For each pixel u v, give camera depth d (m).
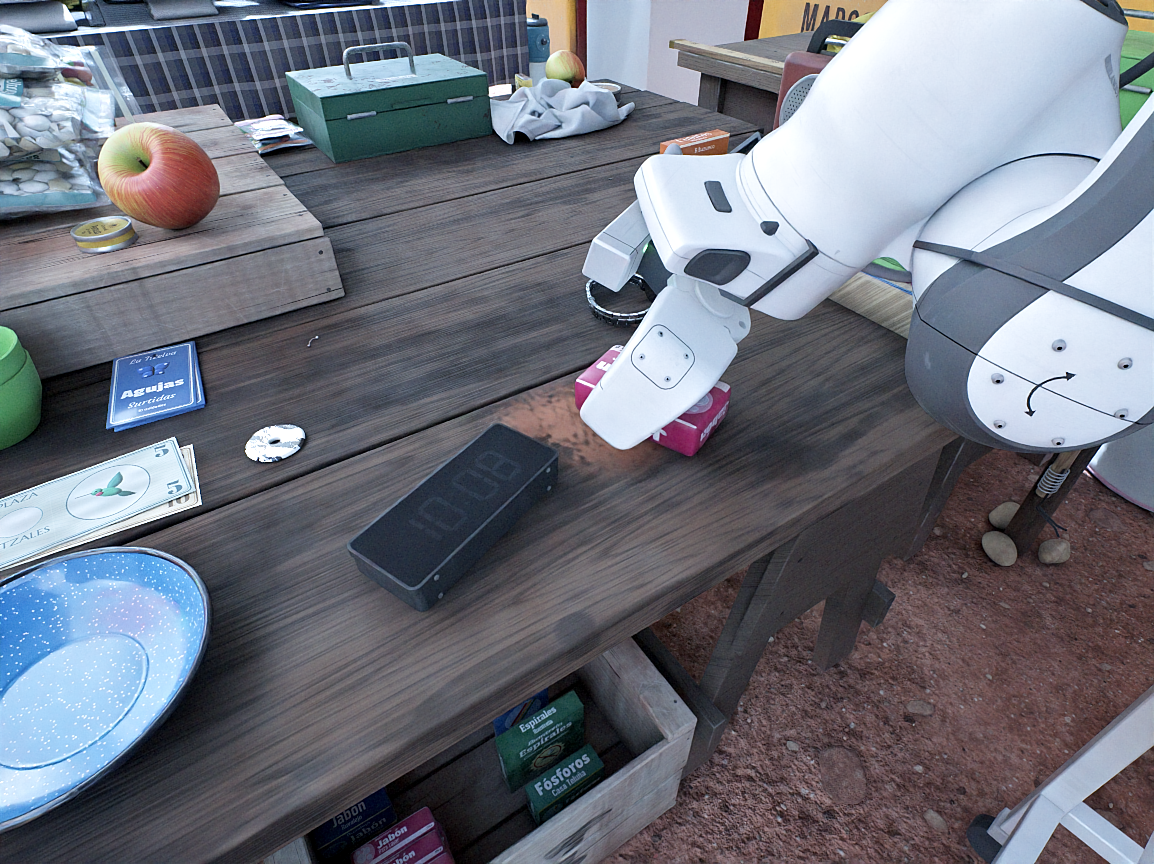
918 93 0.265
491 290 0.628
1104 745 0.656
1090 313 0.223
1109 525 1.312
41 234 0.551
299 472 0.436
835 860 0.871
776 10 2.813
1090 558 1.256
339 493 0.421
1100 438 0.249
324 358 0.539
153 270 0.514
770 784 0.944
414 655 0.332
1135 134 0.208
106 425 0.466
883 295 0.562
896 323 0.561
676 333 0.351
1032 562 1.242
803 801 0.926
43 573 0.341
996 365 0.242
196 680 0.322
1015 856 0.695
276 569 0.374
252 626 0.345
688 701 0.836
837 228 0.312
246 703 0.313
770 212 0.320
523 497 0.395
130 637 0.335
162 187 0.501
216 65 1.657
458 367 0.529
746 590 0.728
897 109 0.271
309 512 0.408
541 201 0.803
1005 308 0.236
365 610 0.353
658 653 0.878
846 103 0.284
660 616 0.375
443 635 0.341
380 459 0.445
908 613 1.160
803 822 0.905
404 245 0.707
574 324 0.579
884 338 0.560
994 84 0.255
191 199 0.522
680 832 0.897
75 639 0.335
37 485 0.427
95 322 0.511
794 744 0.984
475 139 0.998
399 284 0.639
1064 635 1.126
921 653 1.102
